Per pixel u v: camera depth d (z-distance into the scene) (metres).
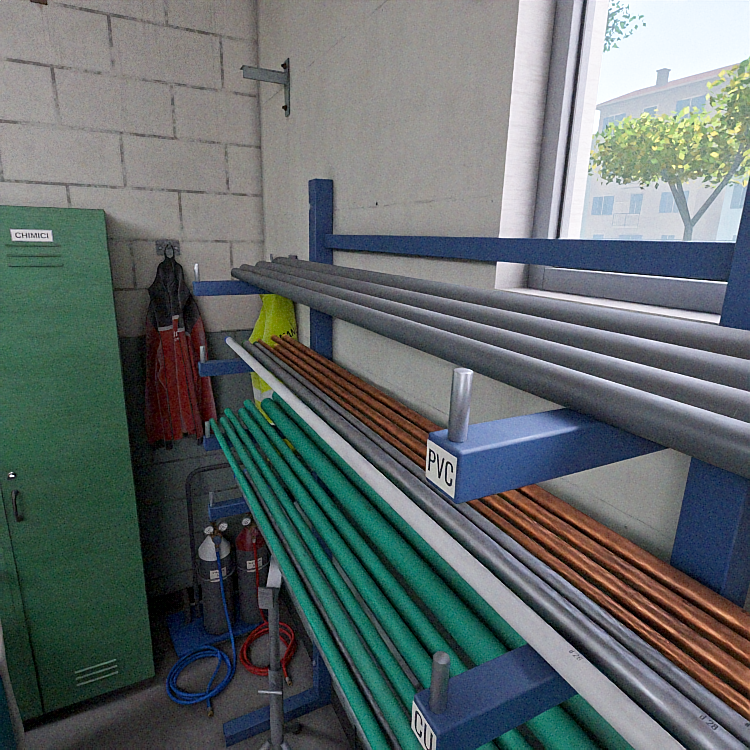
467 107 0.924
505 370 0.467
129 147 1.947
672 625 0.479
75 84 1.824
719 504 0.531
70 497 1.727
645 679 0.412
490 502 0.705
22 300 1.528
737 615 0.487
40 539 1.716
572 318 0.587
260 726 1.881
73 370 1.637
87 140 1.881
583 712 0.626
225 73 2.034
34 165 1.827
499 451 0.345
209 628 2.305
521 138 0.852
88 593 1.834
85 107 1.854
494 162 0.874
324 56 1.476
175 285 2.077
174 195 2.058
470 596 0.824
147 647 1.992
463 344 0.529
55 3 1.745
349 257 1.454
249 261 2.259
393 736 0.859
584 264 0.691
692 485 0.555
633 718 0.380
